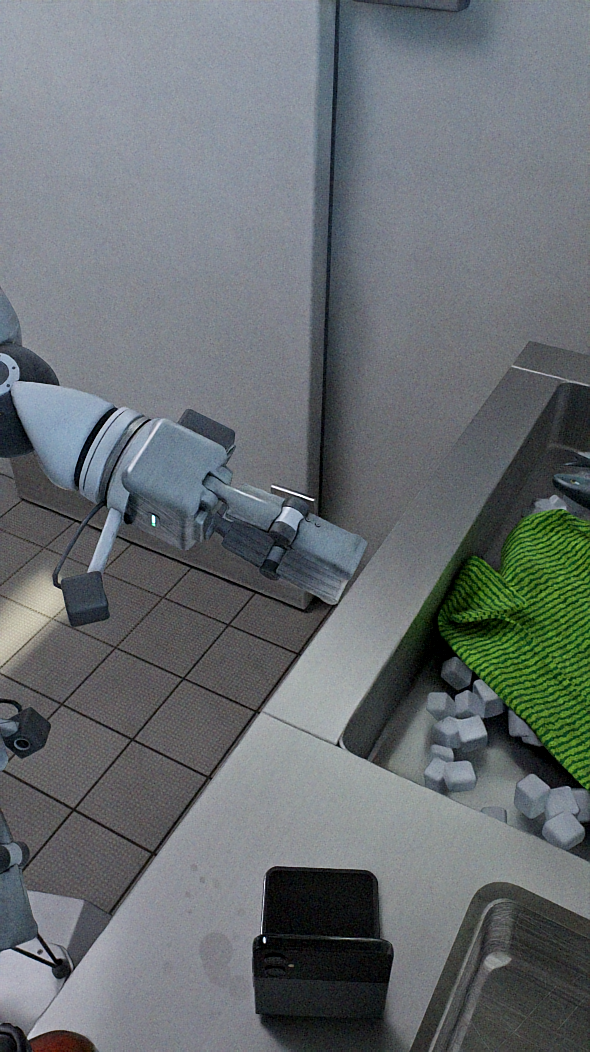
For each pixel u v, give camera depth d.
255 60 1.478
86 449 0.530
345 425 1.925
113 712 2.002
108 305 1.966
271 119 1.523
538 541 1.181
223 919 0.722
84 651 2.143
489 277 1.571
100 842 1.754
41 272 2.011
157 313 1.908
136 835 1.767
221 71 1.519
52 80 1.700
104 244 1.871
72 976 0.686
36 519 2.530
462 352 1.683
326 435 1.968
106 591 2.304
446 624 1.084
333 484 2.042
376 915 0.715
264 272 1.711
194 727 1.972
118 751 1.921
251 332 1.810
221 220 1.691
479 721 0.965
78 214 1.859
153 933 0.713
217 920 0.721
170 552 2.371
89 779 1.866
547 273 1.516
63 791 1.843
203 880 0.748
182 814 1.804
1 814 0.532
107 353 2.055
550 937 0.669
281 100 1.495
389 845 0.774
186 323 1.883
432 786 0.933
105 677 2.081
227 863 0.760
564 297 1.525
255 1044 0.650
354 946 0.587
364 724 0.930
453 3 1.305
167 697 2.036
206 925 0.718
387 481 1.957
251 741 0.858
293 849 0.770
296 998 0.636
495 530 1.269
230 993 0.678
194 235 1.743
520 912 0.672
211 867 0.757
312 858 0.764
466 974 0.647
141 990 0.679
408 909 0.730
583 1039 0.654
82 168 1.785
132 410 0.547
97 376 2.118
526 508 1.259
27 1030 1.283
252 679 2.079
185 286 1.827
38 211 1.910
